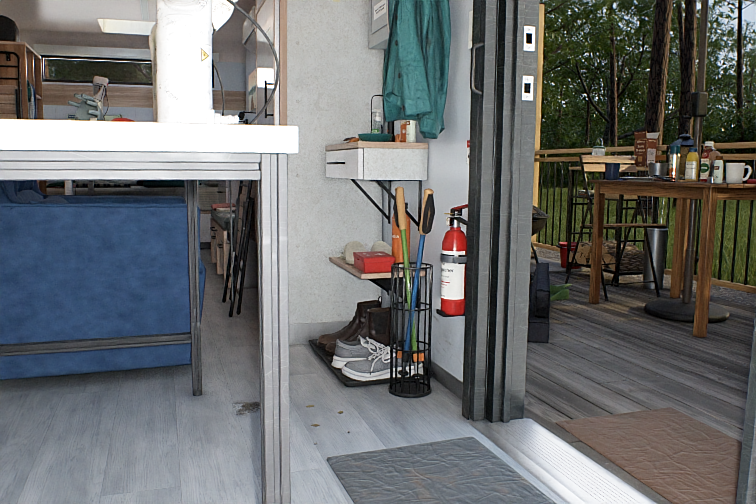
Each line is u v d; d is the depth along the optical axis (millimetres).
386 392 2226
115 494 1495
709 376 2415
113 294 2245
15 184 2198
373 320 2633
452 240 2022
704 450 1752
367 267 2362
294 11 2650
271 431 775
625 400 2159
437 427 1925
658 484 1560
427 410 2062
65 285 2190
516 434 1866
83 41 6711
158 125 681
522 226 1903
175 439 1813
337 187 2800
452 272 2031
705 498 1489
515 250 1889
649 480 1581
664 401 2149
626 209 4691
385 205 2847
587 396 2198
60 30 6469
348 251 2605
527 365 2550
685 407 2093
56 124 648
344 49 2735
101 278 2225
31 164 659
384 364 2348
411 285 2130
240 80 7316
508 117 1845
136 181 6381
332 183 2791
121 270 2244
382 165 2324
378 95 2688
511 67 1829
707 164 3185
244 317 3325
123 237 2233
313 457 1714
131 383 2280
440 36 2123
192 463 1666
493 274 1923
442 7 2061
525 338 1954
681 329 3150
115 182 6341
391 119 2215
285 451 784
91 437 1813
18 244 2127
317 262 2813
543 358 2647
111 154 678
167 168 705
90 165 679
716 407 2092
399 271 2415
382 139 2353
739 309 3623
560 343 2881
